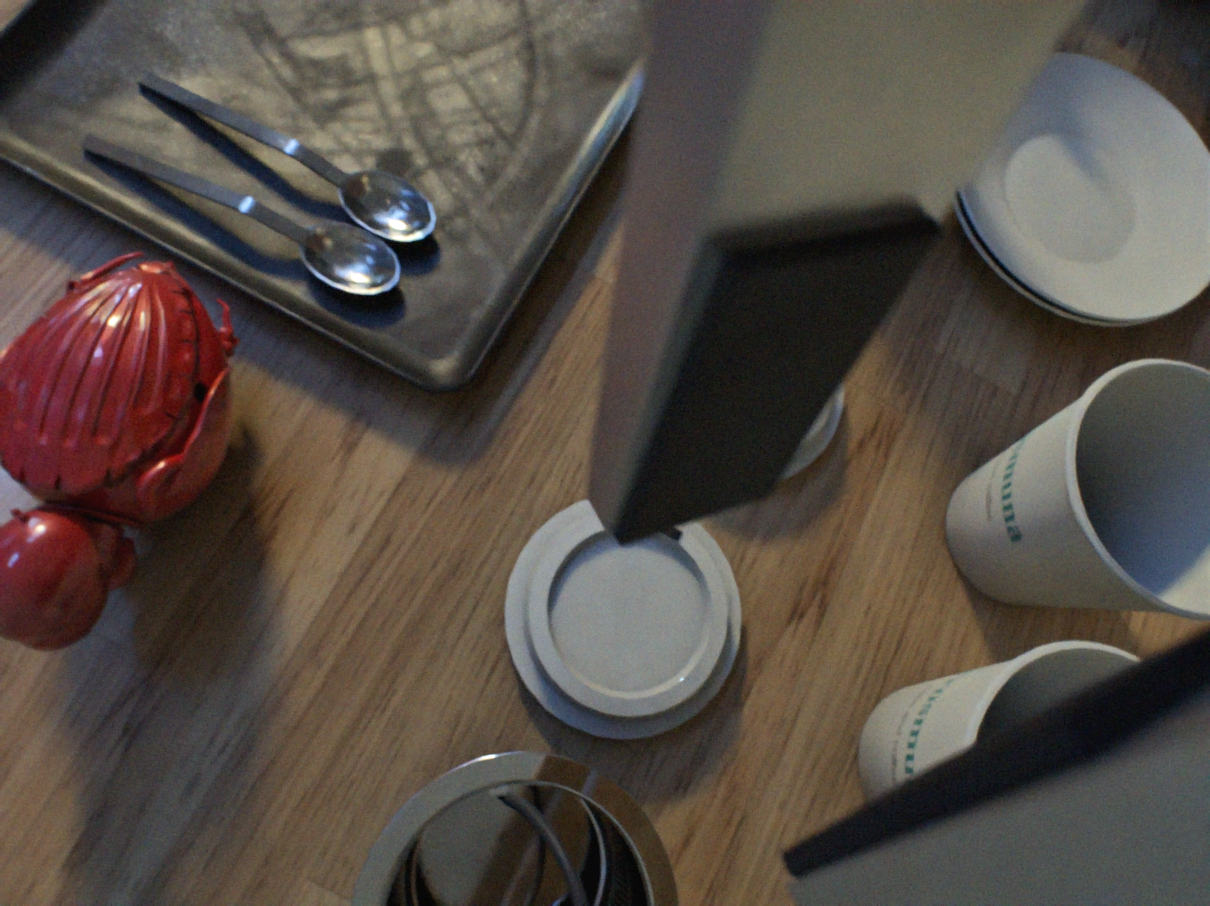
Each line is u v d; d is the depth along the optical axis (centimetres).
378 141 32.6
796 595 31.2
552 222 32.6
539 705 28.7
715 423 5.9
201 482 25.7
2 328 28.9
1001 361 35.3
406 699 28.1
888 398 34.0
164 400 23.7
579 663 27.9
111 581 25.5
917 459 33.5
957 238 36.6
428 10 34.5
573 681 27.4
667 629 28.7
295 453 29.5
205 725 26.9
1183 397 27.0
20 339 23.8
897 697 29.3
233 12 33.0
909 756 25.2
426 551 29.4
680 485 6.5
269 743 27.0
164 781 26.3
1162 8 42.2
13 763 25.7
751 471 7.0
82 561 22.3
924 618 31.9
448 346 31.0
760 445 6.6
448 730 28.0
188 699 27.0
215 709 27.0
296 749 27.1
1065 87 37.3
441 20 34.5
